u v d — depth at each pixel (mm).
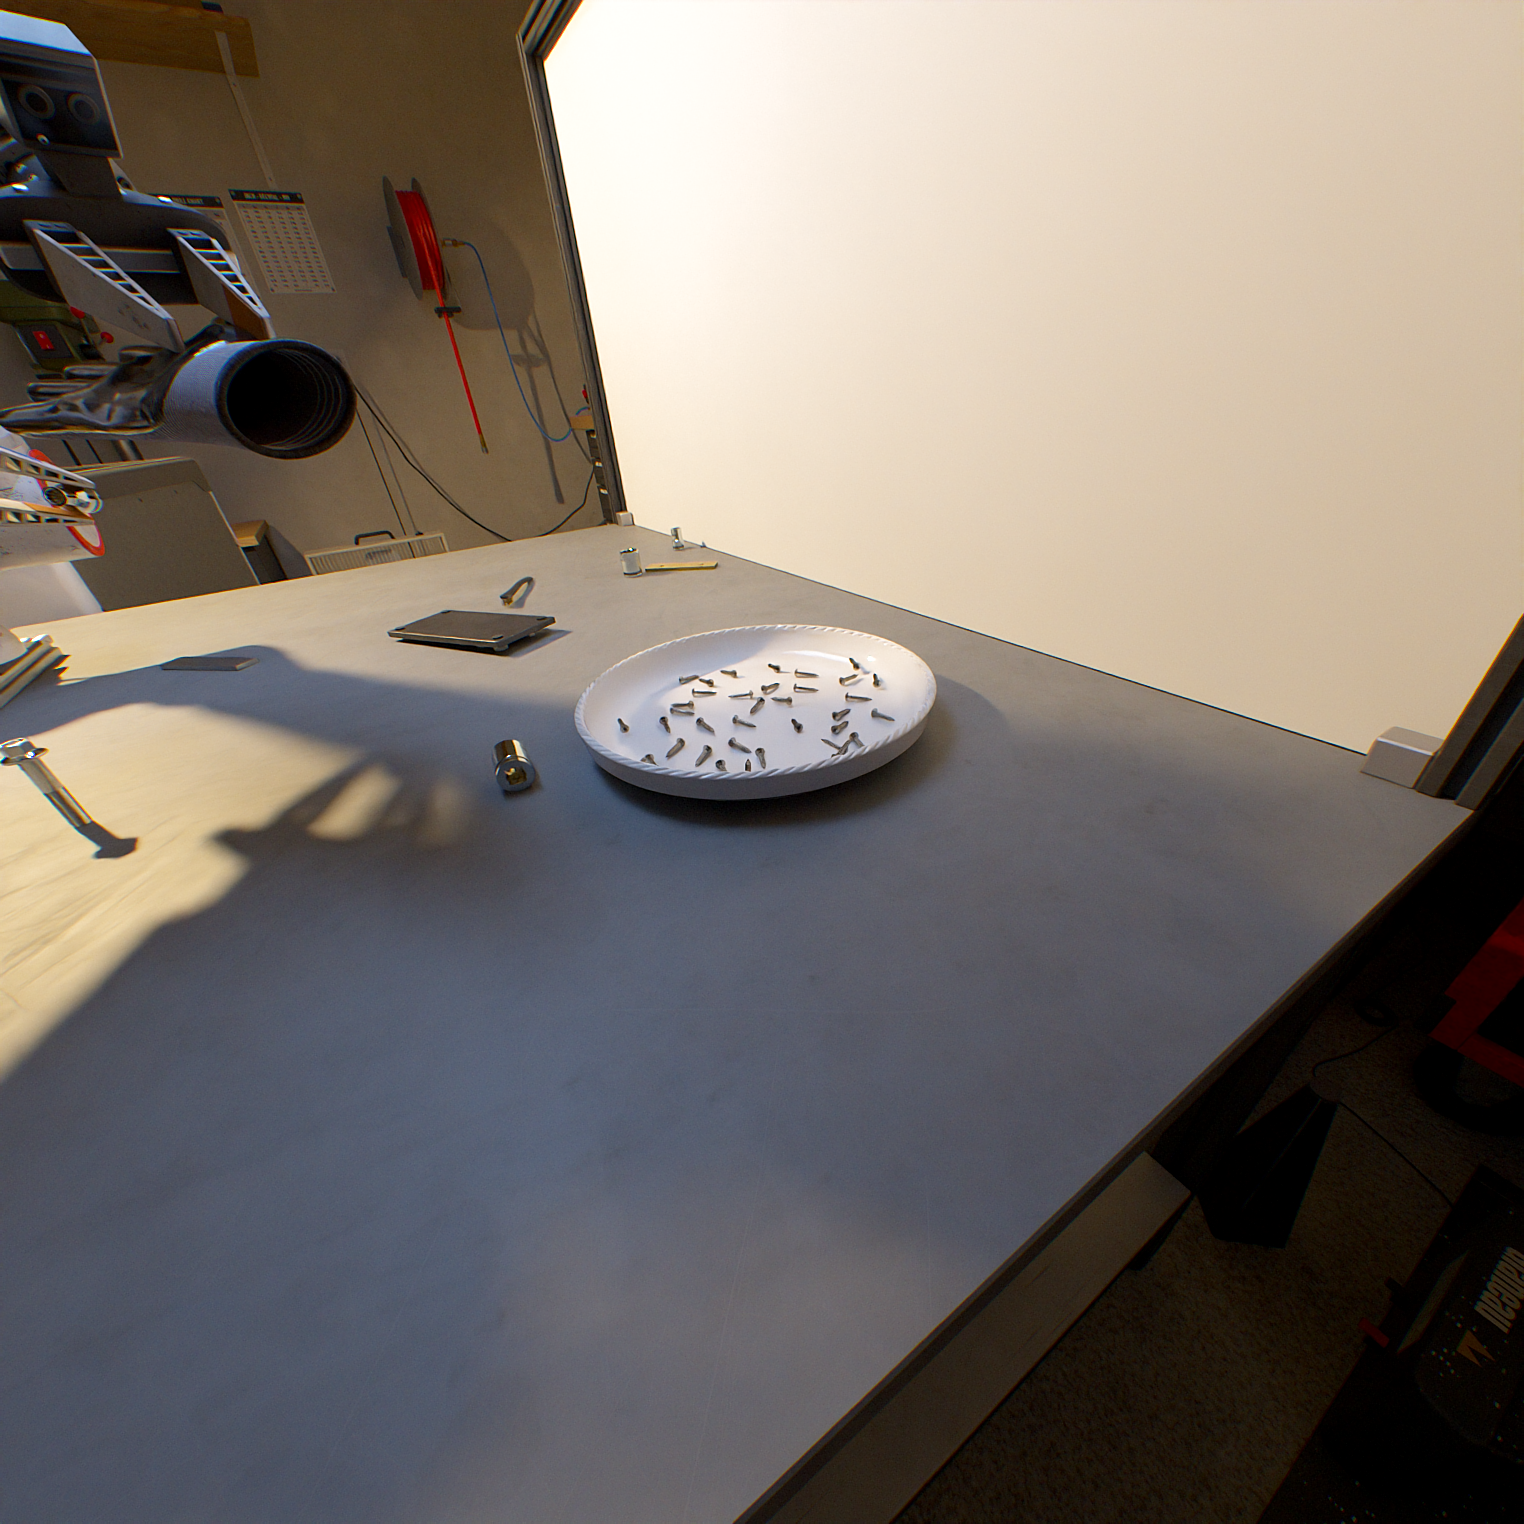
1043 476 558
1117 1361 704
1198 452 452
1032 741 480
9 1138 264
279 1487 171
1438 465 356
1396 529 379
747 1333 192
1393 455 369
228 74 2001
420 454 2701
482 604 939
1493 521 346
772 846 394
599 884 375
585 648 737
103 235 334
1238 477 437
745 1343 190
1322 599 421
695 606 849
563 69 1001
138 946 359
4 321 1762
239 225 2155
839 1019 284
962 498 640
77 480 500
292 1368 193
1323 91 343
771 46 643
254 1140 256
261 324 337
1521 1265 594
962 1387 526
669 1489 166
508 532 3015
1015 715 518
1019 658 618
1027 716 515
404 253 2292
